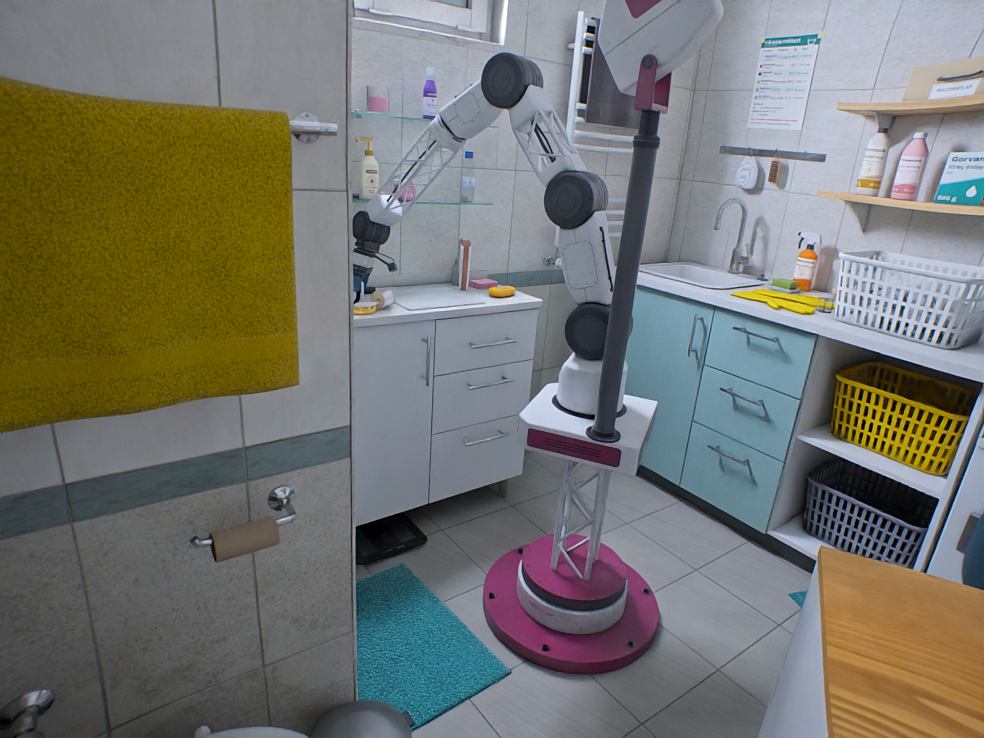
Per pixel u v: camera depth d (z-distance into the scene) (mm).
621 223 2774
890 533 2044
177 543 992
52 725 970
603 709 1626
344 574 1217
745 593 2115
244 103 846
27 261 688
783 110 2575
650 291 2567
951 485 1791
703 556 2300
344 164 958
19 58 706
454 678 1678
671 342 2520
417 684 1649
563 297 2830
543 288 2738
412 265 2307
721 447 2404
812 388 2126
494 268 2540
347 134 944
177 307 801
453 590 2019
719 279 2761
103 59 741
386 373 1973
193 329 823
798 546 2223
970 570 1726
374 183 2022
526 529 2372
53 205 684
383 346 1935
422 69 2090
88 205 701
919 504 2253
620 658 1744
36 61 712
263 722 1214
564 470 1779
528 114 1555
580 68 2383
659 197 2998
